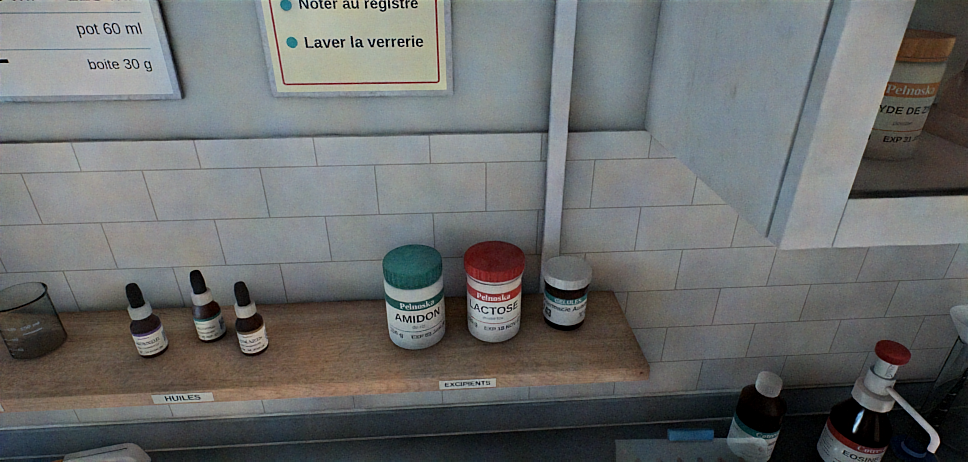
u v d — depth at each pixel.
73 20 0.606
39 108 0.657
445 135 0.698
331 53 0.642
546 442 0.920
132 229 0.726
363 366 0.664
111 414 0.874
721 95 0.511
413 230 0.758
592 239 0.787
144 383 0.637
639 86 0.699
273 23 0.622
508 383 0.658
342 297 0.801
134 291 0.641
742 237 0.804
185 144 0.678
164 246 0.742
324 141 0.689
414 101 0.686
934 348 0.940
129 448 0.649
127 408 0.870
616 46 0.673
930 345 0.936
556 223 0.755
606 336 0.717
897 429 0.947
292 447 0.909
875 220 0.425
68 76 0.632
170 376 0.648
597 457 0.894
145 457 0.665
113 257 0.744
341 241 0.758
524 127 0.713
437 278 0.665
